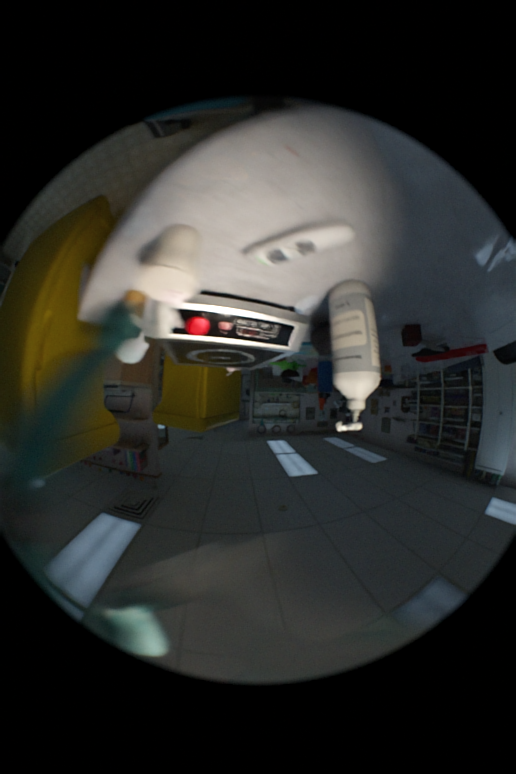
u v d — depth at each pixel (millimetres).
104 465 1799
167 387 1581
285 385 5721
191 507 1677
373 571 657
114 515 1144
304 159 60
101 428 692
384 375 1482
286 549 1111
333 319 294
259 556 1034
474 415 1281
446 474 1643
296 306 391
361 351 249
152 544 962
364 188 77
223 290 327
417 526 944
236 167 75
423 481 1740
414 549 682
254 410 5536
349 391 277
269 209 135
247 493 2127
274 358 513
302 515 1616
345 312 267
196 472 2663
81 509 966
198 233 165
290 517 1594
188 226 149
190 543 1103
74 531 631
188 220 143
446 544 497
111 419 811
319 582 701
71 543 482
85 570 334
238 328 348
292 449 4193
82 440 529
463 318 232
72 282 366
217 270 260
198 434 5338
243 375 8161
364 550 923
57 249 206
